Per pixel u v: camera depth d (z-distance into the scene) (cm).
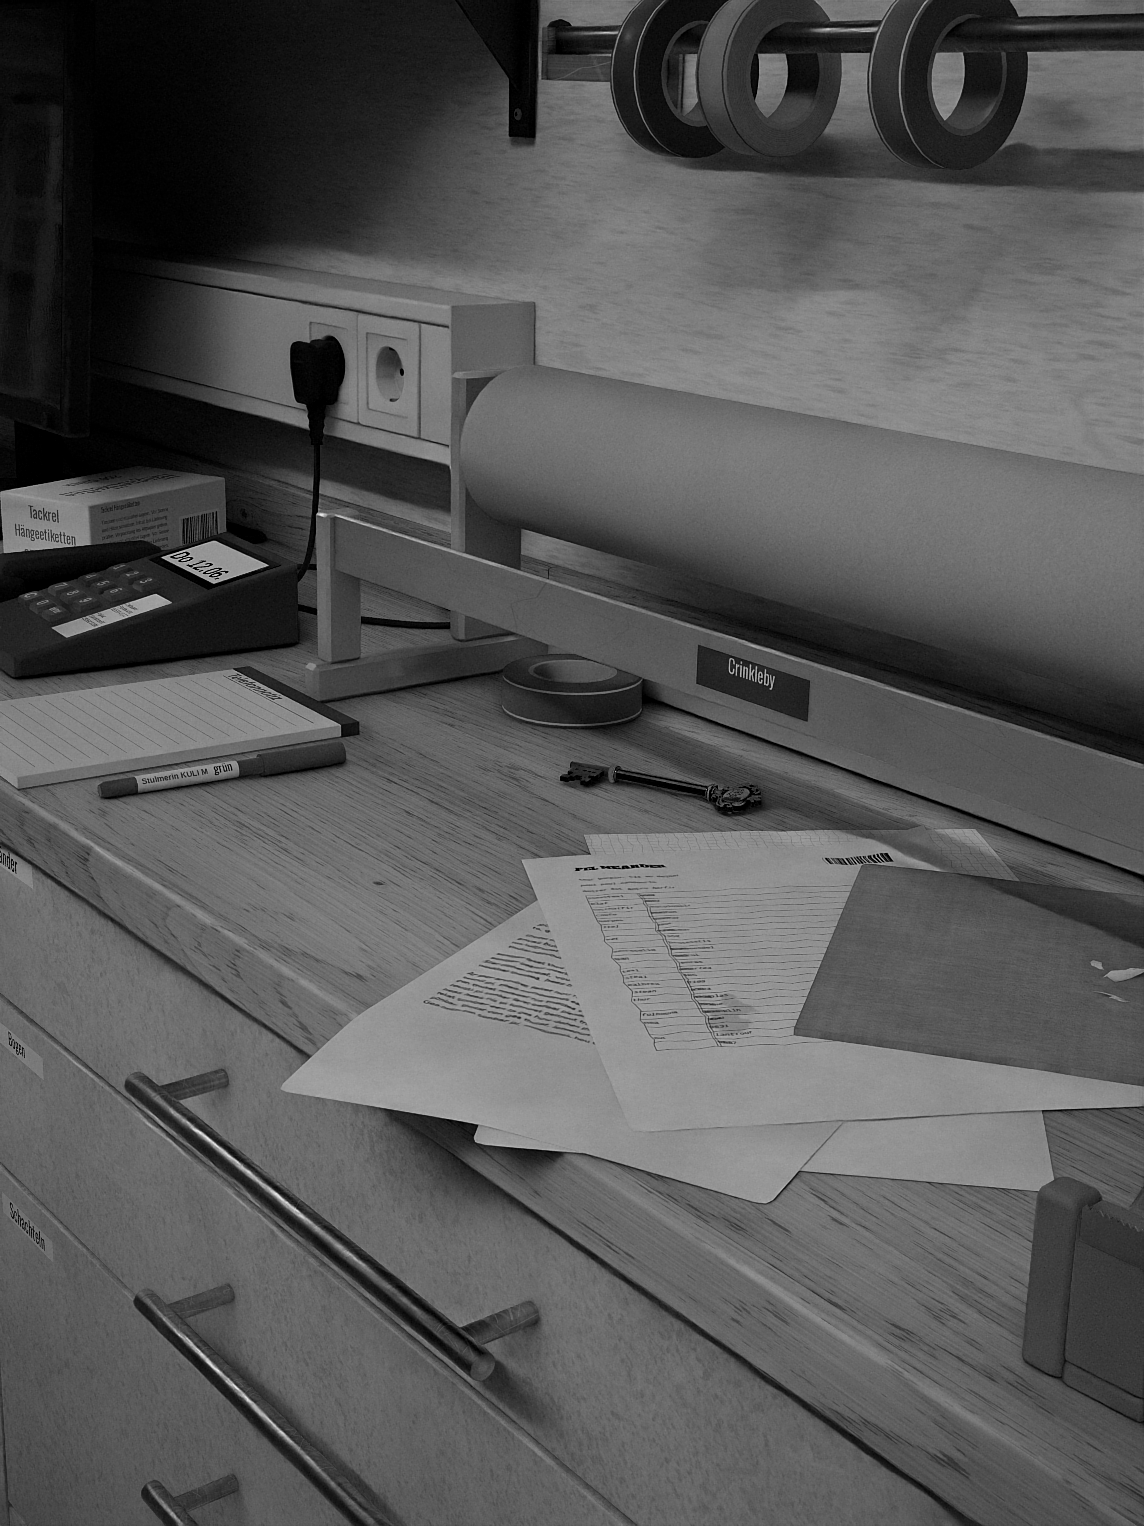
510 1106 79.7
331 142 165.0
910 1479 67.5
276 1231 101.6
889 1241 71.2
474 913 98.8
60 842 109.9
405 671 135.5
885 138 103.4
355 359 153.7
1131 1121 80.1
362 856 105.9
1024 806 88.2
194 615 140.8
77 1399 127.0
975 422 117.1
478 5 140.0
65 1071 120.0
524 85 143.2
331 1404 99.8
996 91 104.6
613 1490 81.5
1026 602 95.4
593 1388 81.5
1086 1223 61.5
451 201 153.5
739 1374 73.8
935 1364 64.3
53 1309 127.8
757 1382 73.1
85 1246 122.7
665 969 92.3
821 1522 71.5
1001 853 108.6
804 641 130.1
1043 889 102.7
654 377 138.5
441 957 93.7
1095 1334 62.1
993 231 114.0
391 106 157.6
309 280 160.2
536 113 143.9
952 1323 66.5
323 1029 90.1
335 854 106.1
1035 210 111.5
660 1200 73.4
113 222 197.2
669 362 137.1
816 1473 71.3
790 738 123.9
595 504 119.7
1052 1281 62.9
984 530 97.4
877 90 101.9
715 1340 74.6
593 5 137.3
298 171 169.6
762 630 132.5
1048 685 116.1
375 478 168.0
